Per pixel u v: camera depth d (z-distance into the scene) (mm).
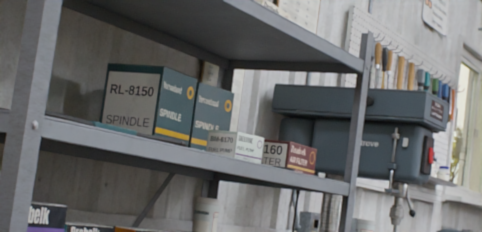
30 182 1243
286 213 2941
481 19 4791
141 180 2240
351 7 3229
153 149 1497
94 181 2073
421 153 2526
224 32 2112
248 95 2677
